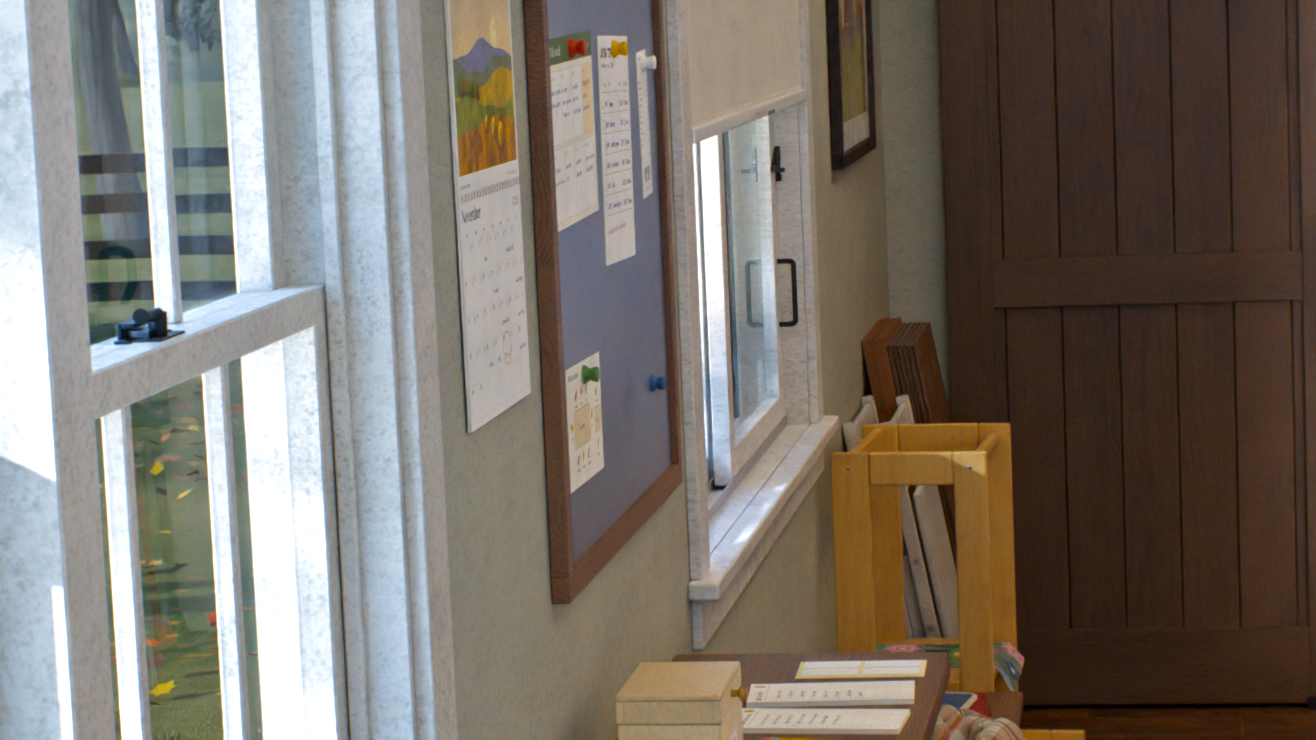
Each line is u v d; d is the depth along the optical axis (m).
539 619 3.507
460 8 3.165
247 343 2.631
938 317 7.903
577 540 3.675
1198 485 7.798
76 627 2.001
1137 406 7.796
